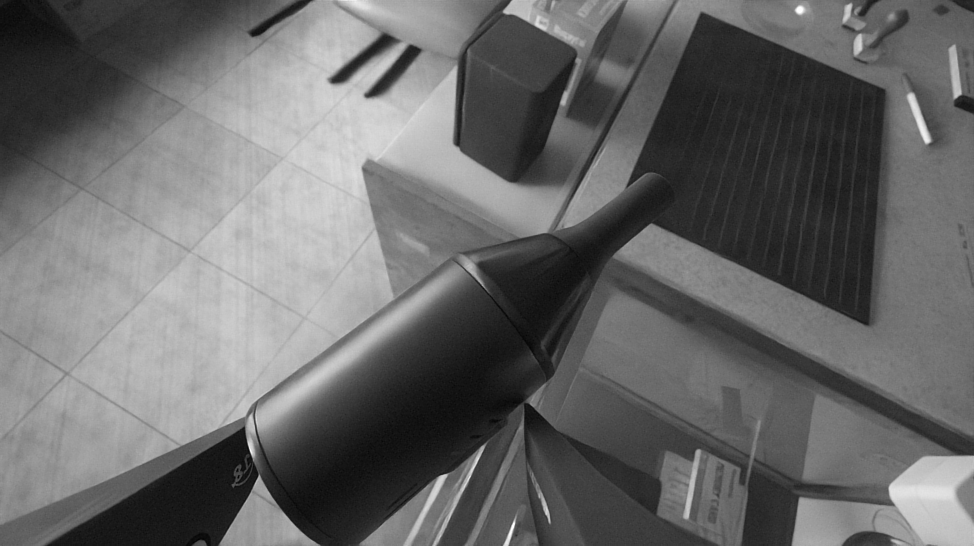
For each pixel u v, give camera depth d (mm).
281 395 101
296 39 1839
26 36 1671
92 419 1156
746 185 525
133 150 1516
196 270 1362
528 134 517
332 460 92
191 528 91
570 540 70
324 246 1450
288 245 1436
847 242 505
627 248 470
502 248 117
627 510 70
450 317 102
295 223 1473
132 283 1321
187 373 1233
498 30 491
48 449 1116
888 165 577
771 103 594
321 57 1813
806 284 474
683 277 463
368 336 104
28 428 1130
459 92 525
